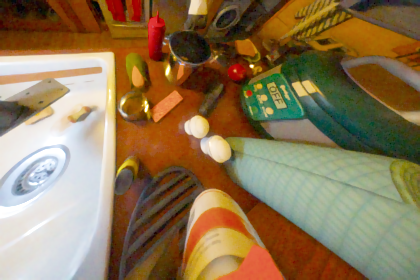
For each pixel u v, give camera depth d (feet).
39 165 1.276
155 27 1.020
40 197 1.138
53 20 4.481
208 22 5.369
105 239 0.724
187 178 0.960
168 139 1.060
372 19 0.466
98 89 1.671
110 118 1.002
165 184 0.867
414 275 0.397
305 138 0.937
